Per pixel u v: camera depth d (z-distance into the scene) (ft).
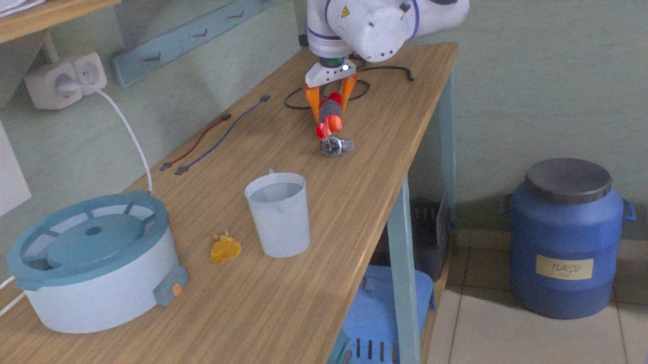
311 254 2.726
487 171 6.421
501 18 5.567
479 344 5.530
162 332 2.361
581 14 5.319
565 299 5.529
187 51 4.208
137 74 3.685
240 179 3.576
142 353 2.264
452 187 6.402
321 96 4.822
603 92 5.596
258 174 3.607
